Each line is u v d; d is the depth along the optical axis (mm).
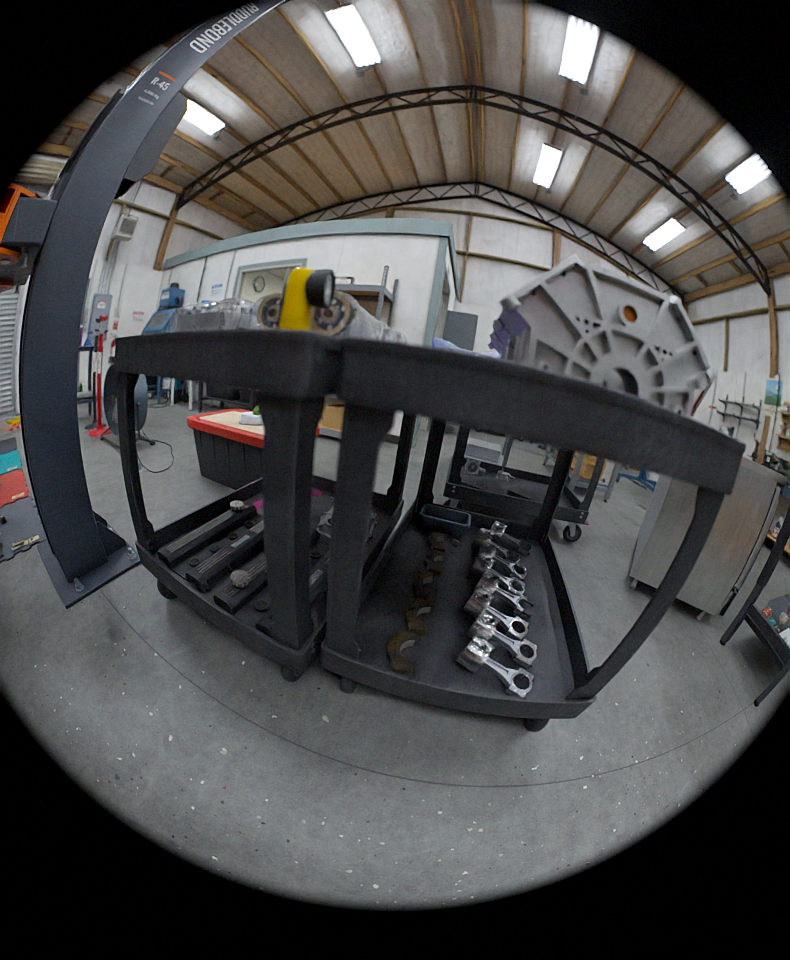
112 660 369
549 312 355
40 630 241
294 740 406
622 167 1972
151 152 375
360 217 5312
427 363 334
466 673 537
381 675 475
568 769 298
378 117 2581
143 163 381
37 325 303
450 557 1036
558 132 2046
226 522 914
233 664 573
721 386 2824
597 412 286
